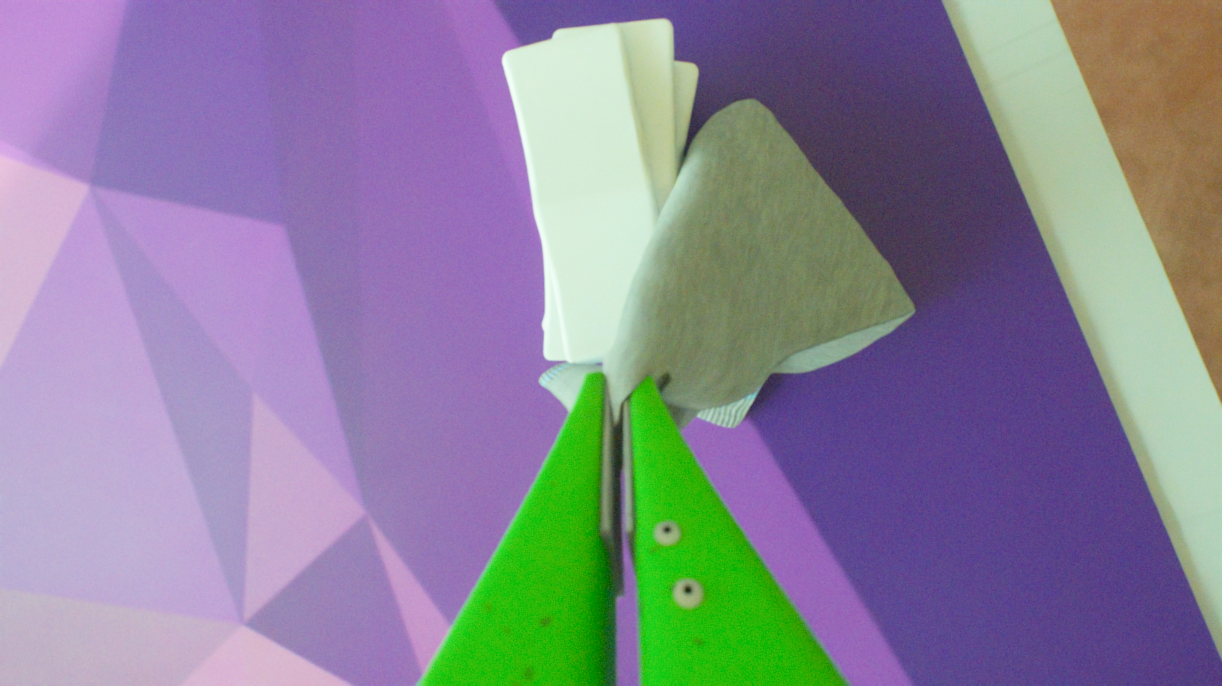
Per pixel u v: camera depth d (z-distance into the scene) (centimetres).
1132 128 75.5
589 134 15.5
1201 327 75.8
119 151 24.2
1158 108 74.8
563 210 15.3
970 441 18.4
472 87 20.8
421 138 21.4
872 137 18.2
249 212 23.2
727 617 5.5
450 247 21.5
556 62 15.1
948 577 18.8
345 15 21.6
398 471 22.7
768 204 15.3
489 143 20.8
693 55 19.1
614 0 19.5
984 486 18.4
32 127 25.1
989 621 18.7
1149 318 17.3
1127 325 17.5
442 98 21.1
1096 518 17.8
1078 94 17.2
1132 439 17.7
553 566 6.3
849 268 16.5
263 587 24.5
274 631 24.6
